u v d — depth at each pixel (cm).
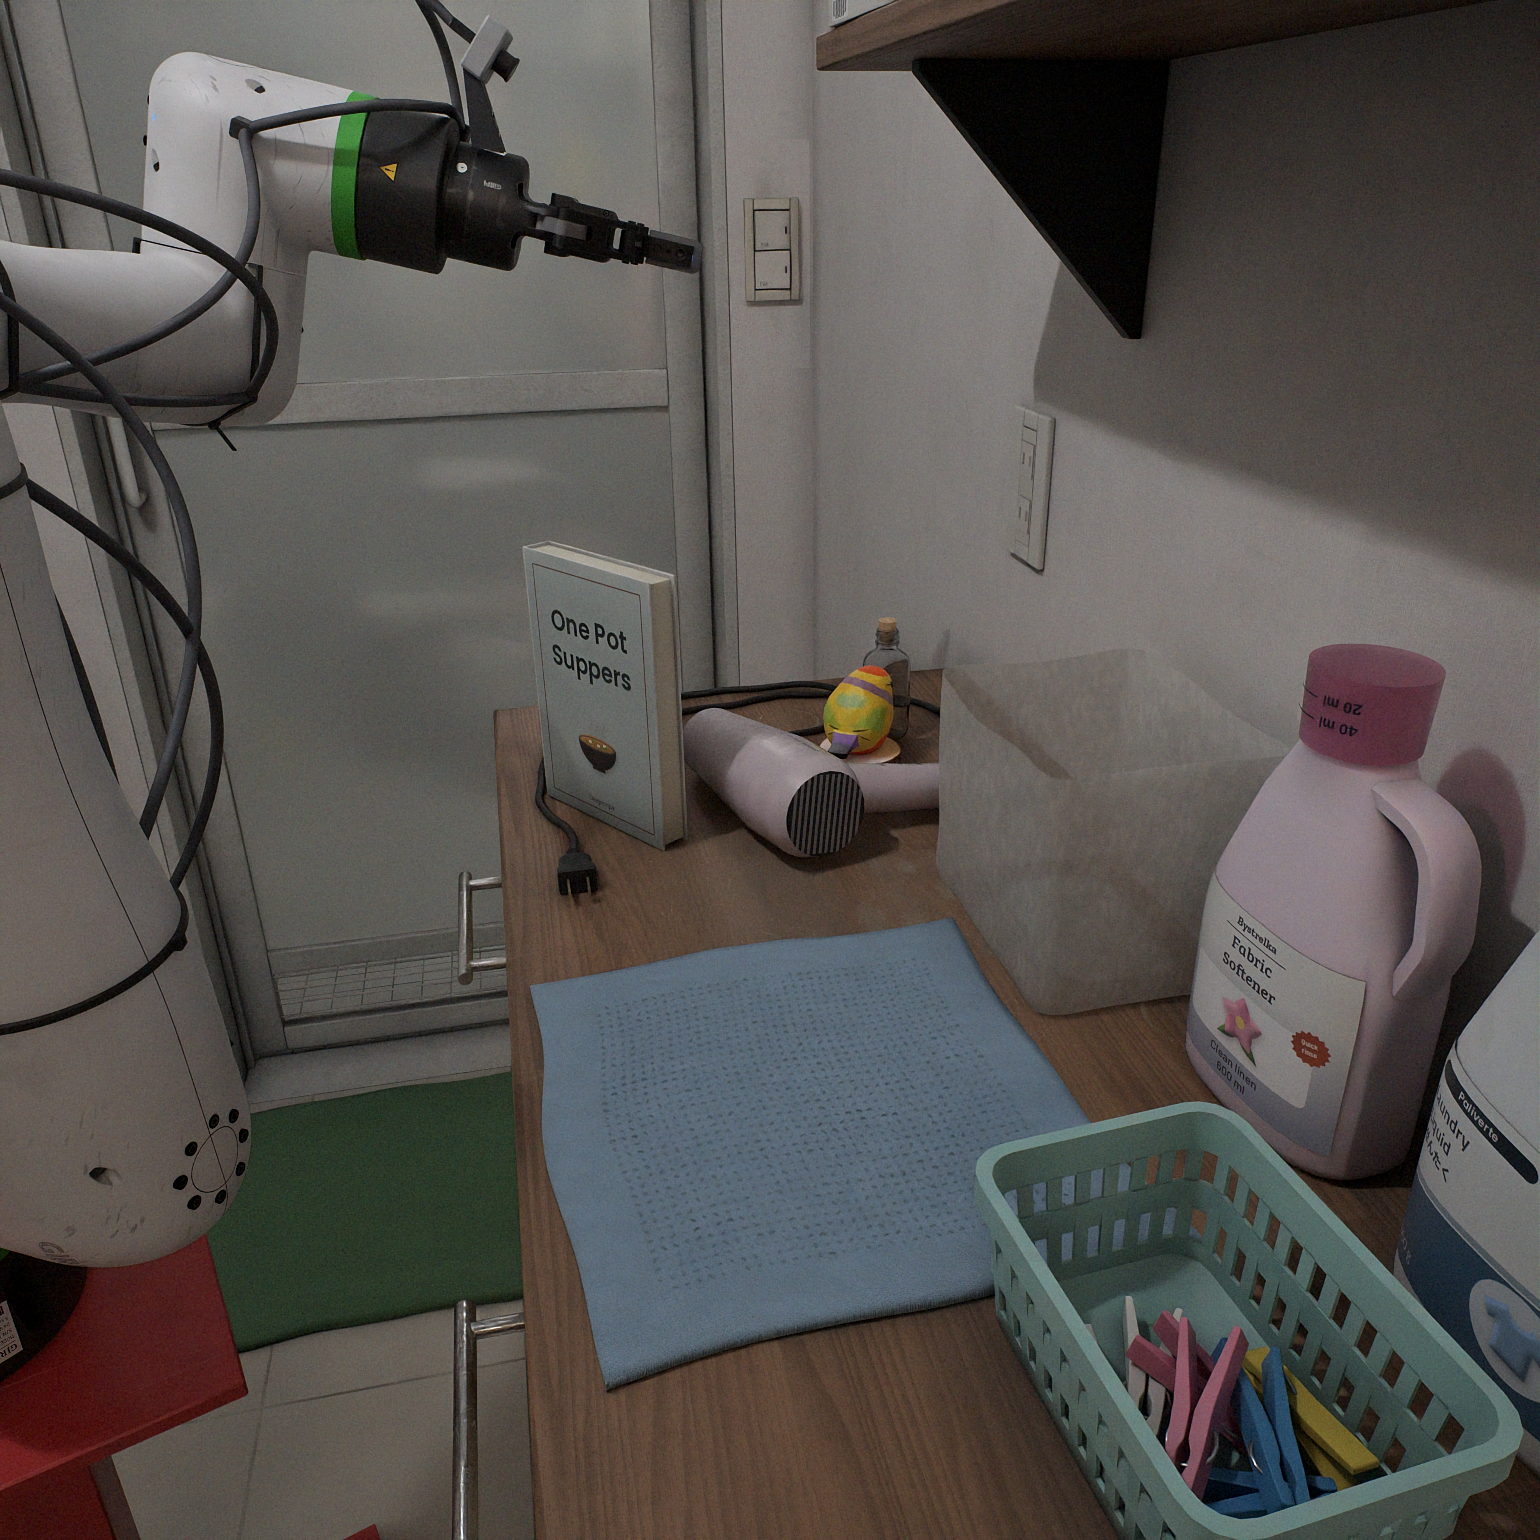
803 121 154.0
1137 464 85.1
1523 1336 44.2
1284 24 58.8
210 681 72.0
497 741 106.9
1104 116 76.5
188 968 58.5
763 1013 70.6
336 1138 185.8
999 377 106.5
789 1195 57.9
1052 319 95.5
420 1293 158.8
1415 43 56.6
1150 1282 53.0
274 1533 132.0
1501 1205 44.7
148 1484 137.2
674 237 87.4
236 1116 62.4
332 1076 199.1
